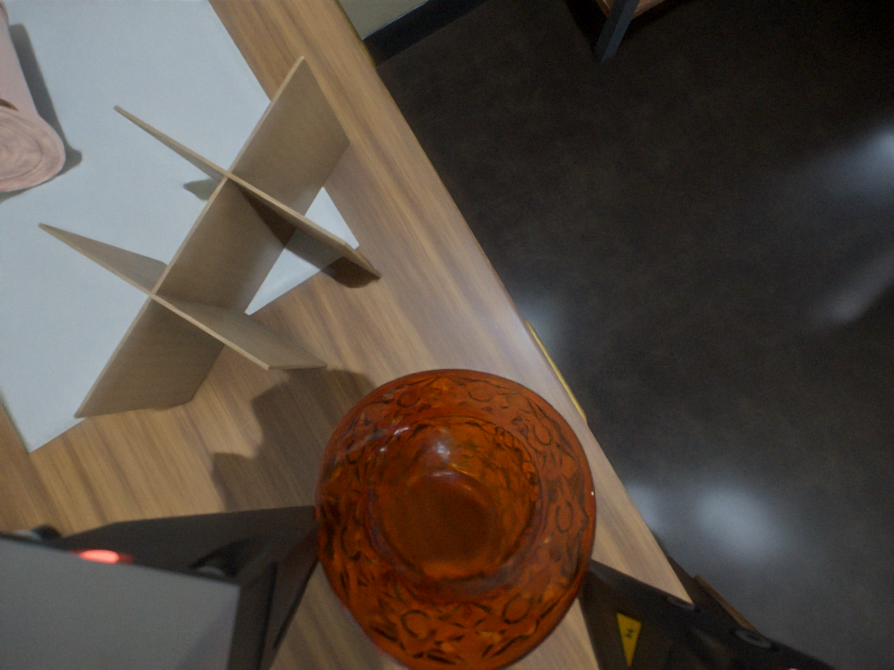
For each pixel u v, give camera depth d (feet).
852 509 3.505
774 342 3.615
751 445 3.571
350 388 0.781
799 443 3.555
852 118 3.703
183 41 0.836
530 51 3.869
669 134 3.765
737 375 3.612
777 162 3.708
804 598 3.479
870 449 3.528
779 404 3.582
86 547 0.191
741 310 3.644
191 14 0.838
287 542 0.254
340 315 0.790
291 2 0.833
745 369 3.612
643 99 3.795
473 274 0.784
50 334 0.810
